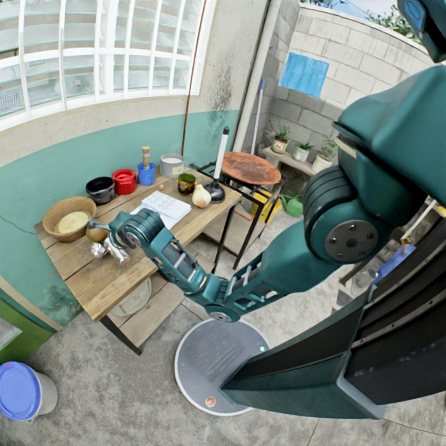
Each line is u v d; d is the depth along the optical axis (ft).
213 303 1.343
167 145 3.326
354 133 0.442
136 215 1.138
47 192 1.844
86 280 1.568
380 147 0.312
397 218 0.446
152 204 2.449
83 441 1.605
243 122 4.903
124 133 2.423
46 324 2.577
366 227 0.536
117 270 1.734
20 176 1.441
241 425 2.459
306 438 2.257
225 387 2.224
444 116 0.182
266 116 6.459
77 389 2.274
